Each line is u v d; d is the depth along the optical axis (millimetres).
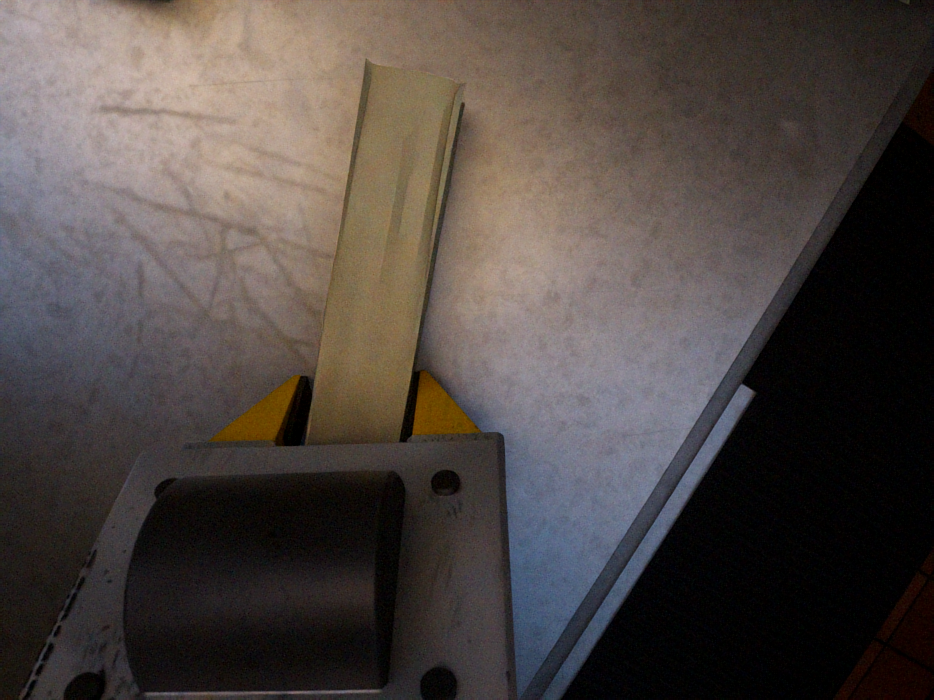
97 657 111
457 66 203
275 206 203
